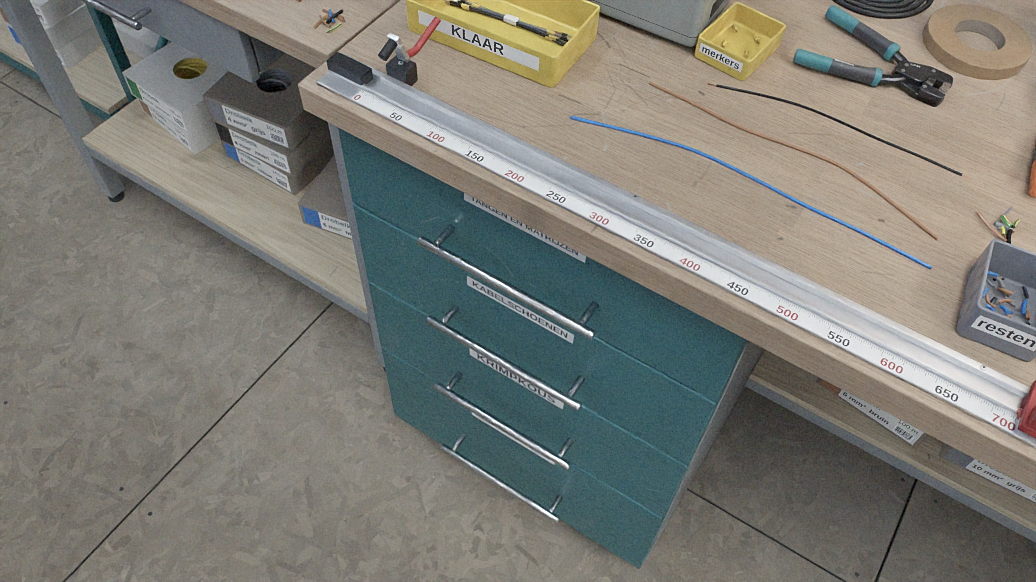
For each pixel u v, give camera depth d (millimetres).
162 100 1727
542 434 1292
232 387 1731
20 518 1557
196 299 1855
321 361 1772
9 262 1899
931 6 1064
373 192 1071
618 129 913
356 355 1783
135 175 1793
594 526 1435
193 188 1751
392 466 1640
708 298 797
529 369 1166
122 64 1959
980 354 760
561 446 1284
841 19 1014
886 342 754
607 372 1052
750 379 1558
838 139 917
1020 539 1588
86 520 1559
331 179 1693
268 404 1710
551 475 1385
